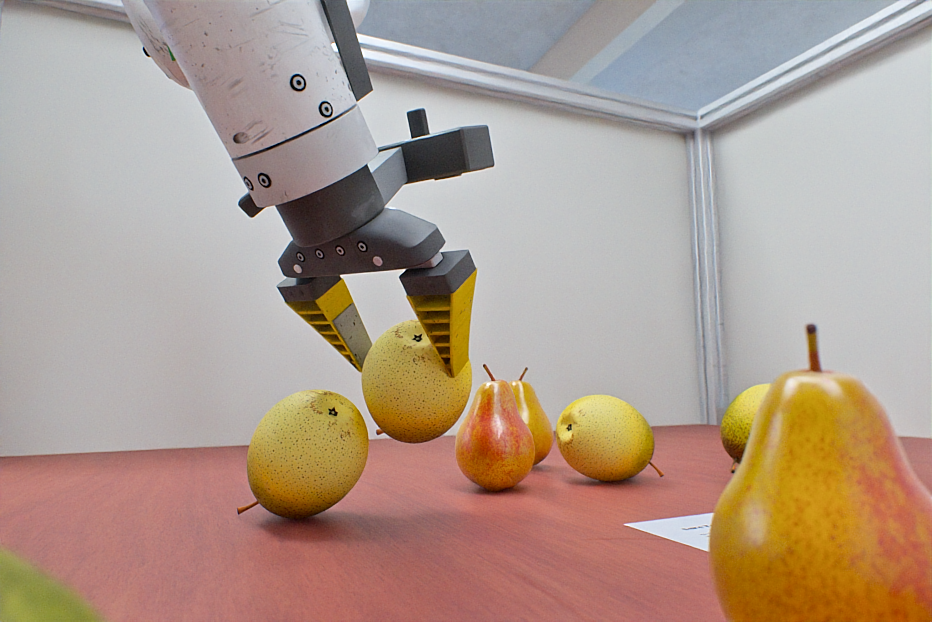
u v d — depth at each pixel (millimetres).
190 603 247
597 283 1199
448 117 1105
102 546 337
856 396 172
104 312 853
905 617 147
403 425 391
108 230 866
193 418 884
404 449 827
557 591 257
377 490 508
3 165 823
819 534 157
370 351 401
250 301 933
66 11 873
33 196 833
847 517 156
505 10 2553
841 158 1050
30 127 841
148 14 349
